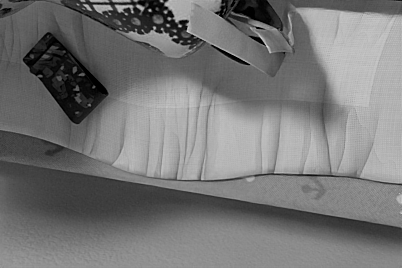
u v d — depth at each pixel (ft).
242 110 0.991
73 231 1.458
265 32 0.668
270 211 1.648
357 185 0.987
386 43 0.932
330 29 0.944
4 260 1.317
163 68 1.004
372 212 0.991
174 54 0.719
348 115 0.959
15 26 1.038
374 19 0.929
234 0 0.700
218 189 1.034
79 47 1.023
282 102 0.976
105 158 1.048
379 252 1.492
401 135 0.951
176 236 1.478
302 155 0.978
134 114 1.026
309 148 0.974
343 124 0.961
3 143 1.089
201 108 1.004
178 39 0.686
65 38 1.025
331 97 0.960
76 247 1.392
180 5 0.660
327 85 0.959
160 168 1.033
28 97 1.055
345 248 1.496
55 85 1.027
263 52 0.694
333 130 0.963
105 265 1.333
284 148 0.985
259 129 0.990
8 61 1.051
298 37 0.955
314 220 1.621
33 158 1.086
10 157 1.098
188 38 0.685
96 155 1.051
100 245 1.409
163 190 1.712
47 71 1.033
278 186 1.011
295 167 0.981
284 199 1.015
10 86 1.057
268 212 1.641
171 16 0.666
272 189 1.014
